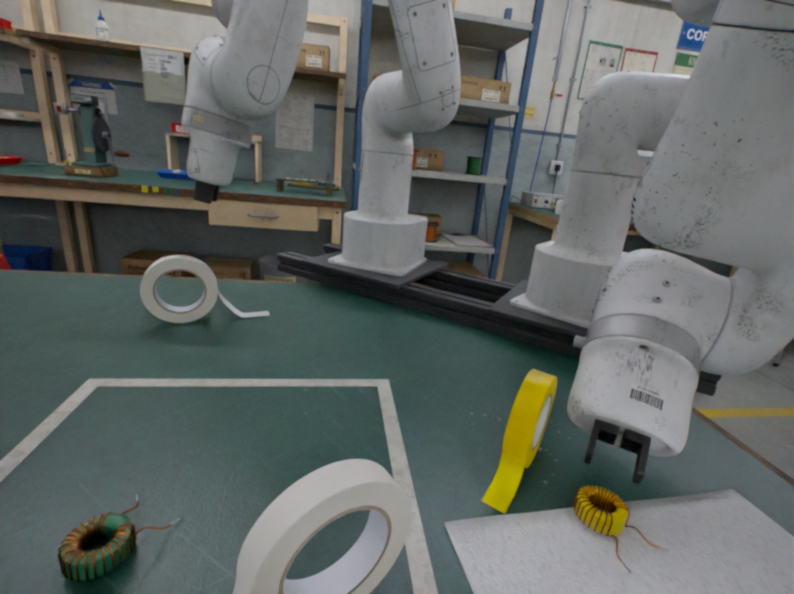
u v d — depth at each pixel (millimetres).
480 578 212
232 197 1713
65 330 426
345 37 2176
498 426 340
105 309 485
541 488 278
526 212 2304
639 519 260
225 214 1751
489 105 2027
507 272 2850
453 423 338
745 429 1731
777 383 2185
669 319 284
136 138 2234
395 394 371
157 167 2296
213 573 203
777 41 200
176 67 1916
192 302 531
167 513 232
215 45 436
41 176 1597
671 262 314
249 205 1754
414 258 657
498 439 324
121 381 349
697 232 258
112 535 211
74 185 1608
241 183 2101
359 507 172
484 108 2048
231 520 232
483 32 2041
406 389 381
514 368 442
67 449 271
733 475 310
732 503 281
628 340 282
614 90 435
